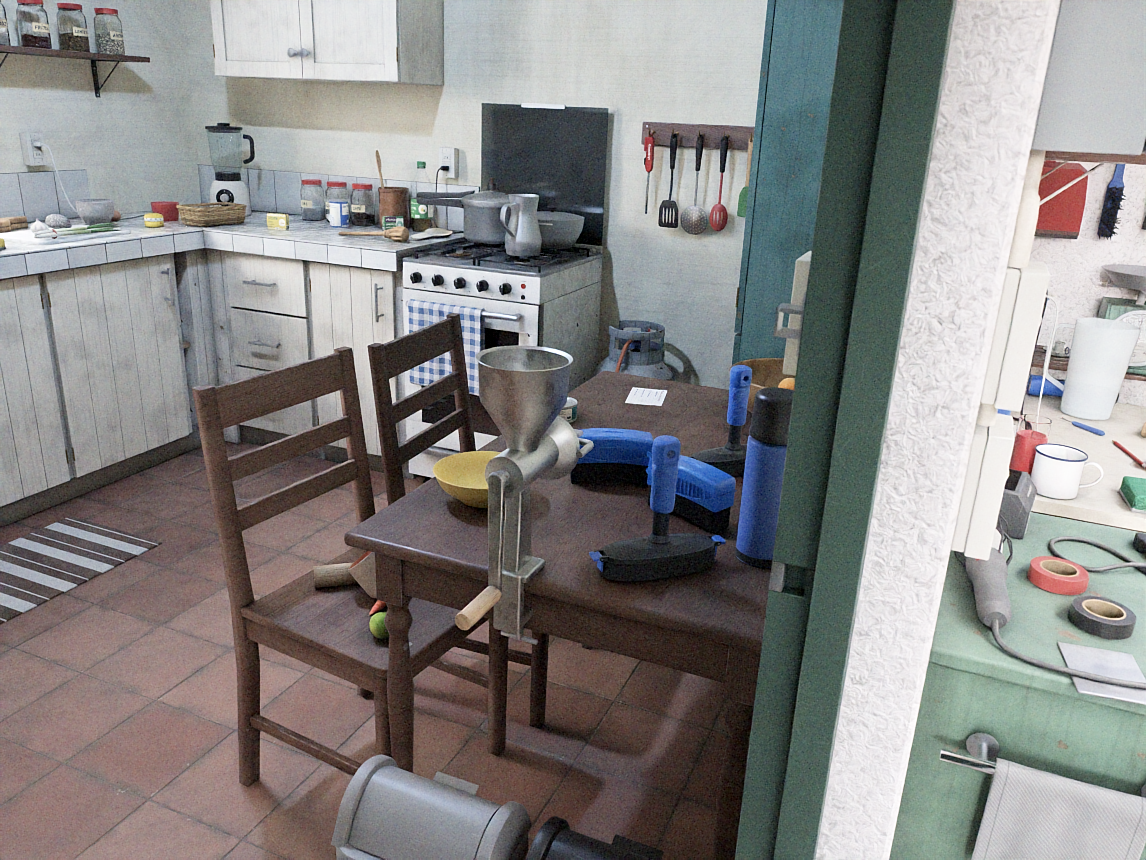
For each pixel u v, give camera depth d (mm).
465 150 3603
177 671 2298
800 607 848
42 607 2555
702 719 2199
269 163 4003
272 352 3565
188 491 3343
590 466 1615
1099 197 2790
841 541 800
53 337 3020
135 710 2146
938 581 819
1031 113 686
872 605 850
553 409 1195
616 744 2100
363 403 3457
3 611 2519
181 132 4045
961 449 776
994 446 773
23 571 2731
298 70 3431
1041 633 962
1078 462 1626
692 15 3111
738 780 1298
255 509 1776
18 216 3306
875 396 751
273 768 1979
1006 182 704
